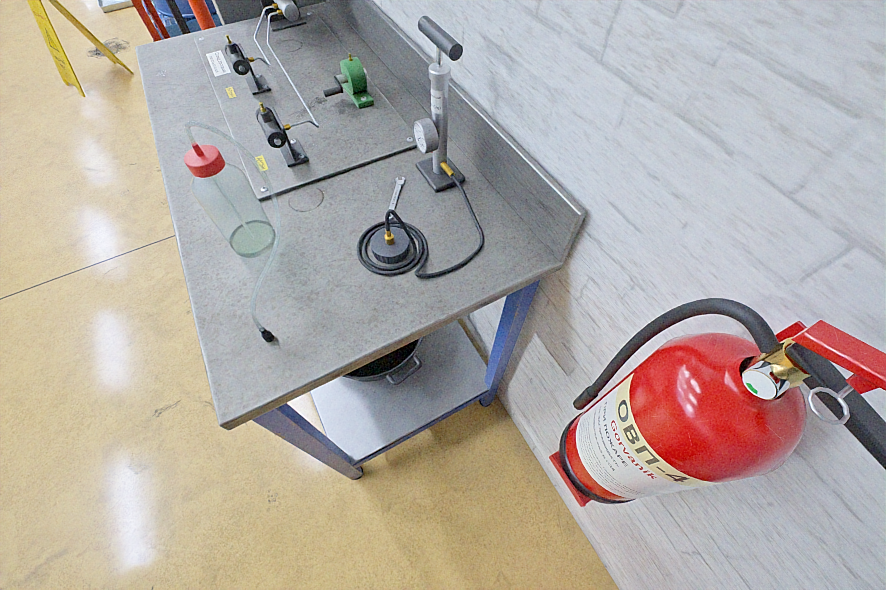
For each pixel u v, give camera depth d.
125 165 2.149
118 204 1.987
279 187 0.761
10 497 1.265
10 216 1.944
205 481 1.299
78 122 2.365
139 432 1.383
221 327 0.606
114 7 3.181
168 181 0.782
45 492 1.275
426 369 1.293
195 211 0.738
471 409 1.433
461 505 1.266
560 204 0.605
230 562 1.179
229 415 0.534
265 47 1.055
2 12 3.214
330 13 1.182
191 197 0.758
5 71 2.697
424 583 1.154
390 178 0.787
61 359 1.530
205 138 0.856
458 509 1.260
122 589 1.138
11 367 1.510
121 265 1.779
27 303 1.668
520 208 0.716
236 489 1.287
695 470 0.370
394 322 0.612
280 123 0.733
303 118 0.881
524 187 0.676
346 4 1.092
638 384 0.413
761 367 0.303
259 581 1.154
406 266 0.670
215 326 0.607
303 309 0.624
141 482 1.295
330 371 0.569
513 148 0.657
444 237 0.704
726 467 0.344
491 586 1.151
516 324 0.880
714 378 0.348
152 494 1.276
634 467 0.451
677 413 0.357
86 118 2.386
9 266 1.775
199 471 1.316
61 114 2.411
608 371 0.515
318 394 1.247
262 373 0.566
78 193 2.031
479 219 0.728
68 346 1.561
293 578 1.159
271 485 1.295
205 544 1.203
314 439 0.806
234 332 0.601
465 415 1.422
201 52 1.042
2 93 2.546
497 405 1.442
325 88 0.946
